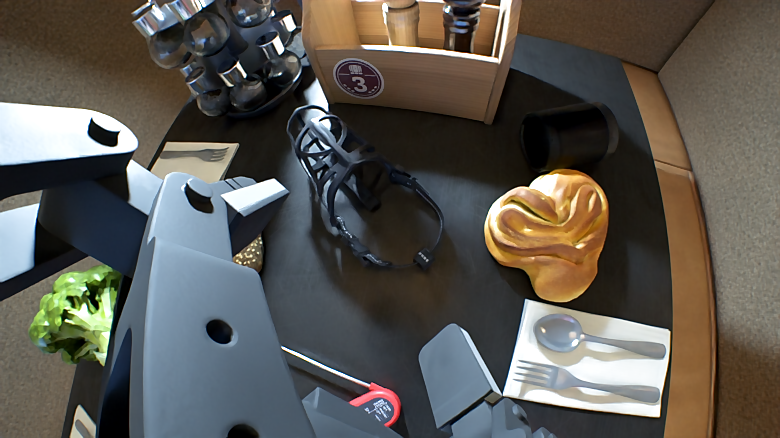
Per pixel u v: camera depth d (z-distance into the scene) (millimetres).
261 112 392
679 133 621
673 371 407
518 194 256
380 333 264
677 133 622
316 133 249
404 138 345
